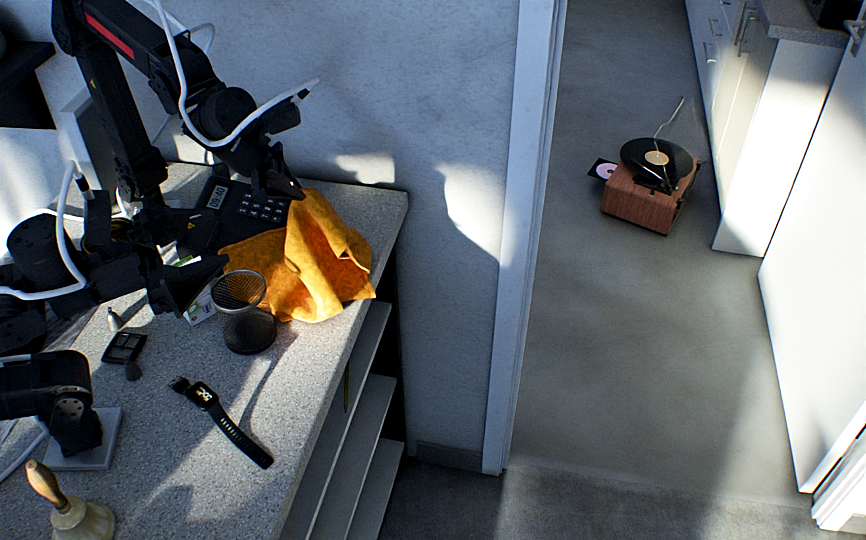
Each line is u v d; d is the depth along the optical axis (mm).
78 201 1276
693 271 2480
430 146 1217
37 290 737
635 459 1919
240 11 1117
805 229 2032
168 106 866
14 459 862
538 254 2555
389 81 1147
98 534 772
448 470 1907
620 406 2055
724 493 1828
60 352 814
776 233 2294
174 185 1307
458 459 1879
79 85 1303
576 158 3007
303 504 1132
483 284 1415
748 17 2224
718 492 1831
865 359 1545
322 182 1305
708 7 3194
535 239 1327
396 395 1700
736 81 2478
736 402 2052
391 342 1563
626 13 4181
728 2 2749
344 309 1065
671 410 2038
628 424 2007
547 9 989
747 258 2528
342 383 1319
